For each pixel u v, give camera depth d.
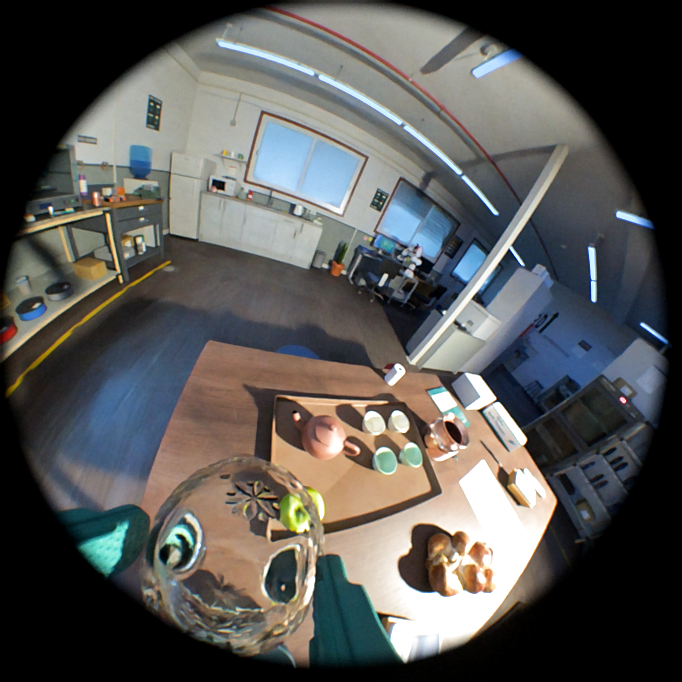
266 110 1.885
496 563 0.225
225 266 2.313
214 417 0.330
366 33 0.596
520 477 0.434
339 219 3.375
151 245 1.860
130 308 1.122
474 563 0.196
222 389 0.386
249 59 1.048
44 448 0.307
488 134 1.140
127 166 1.171
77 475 0.349
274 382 0.466
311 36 0.705
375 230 3.609
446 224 3.607
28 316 0.447
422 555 0.238
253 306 1.868
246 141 2.156
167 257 1.907
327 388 0.523
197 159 1.792
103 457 0.466
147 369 0.888
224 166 2.335
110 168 0.982
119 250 1.094
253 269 2.569
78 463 0.380
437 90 0.947
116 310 1.036
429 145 1.667
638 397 0.744
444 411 0.628
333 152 2.535
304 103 1.904
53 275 0.727
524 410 2.660
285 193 2.871
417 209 3.328
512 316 1.848
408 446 0.423
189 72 1.065
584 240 1.384
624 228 0.723
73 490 0.303
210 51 0.861
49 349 0.555
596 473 0.914
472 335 1.981
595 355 2.266
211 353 0.445
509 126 0.889
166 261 1.832
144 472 0.533
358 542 0.241
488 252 4.261
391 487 0.347
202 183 2.133
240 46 0.728
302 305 2.294
